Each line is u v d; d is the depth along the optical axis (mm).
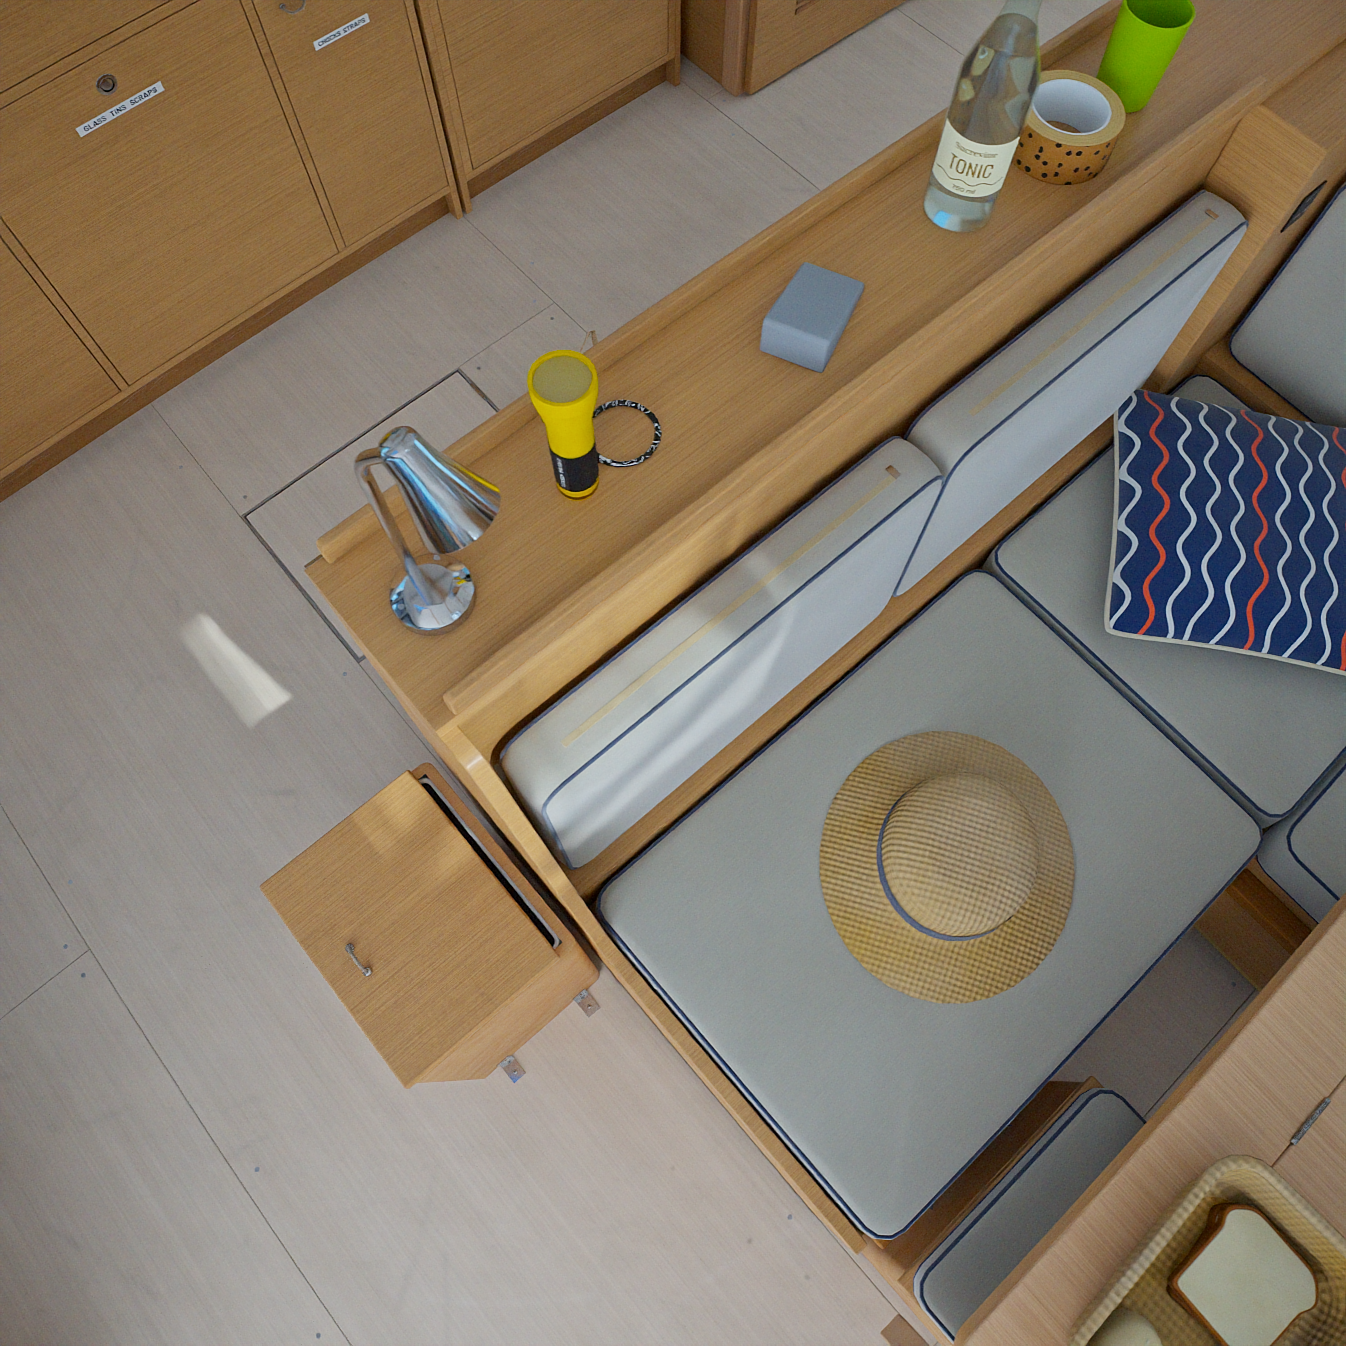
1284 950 1440
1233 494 1322
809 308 931
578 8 2000
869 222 1013
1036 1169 1154
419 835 1234
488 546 878
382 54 1782
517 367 2063
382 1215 1502
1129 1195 836
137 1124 1546
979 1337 798
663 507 892
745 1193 1515
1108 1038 1594
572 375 767
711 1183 1520
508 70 1999
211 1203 1506
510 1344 1440
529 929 1193
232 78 1625
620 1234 1494
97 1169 1521
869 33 2433
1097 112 1028
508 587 864
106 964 1634
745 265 977
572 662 949
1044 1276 814
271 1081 1571
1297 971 902
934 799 1186
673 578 970
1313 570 1286
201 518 1937
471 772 830
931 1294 1107
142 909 1667
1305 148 1098
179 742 1773
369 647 844
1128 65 1021
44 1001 1612
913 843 1168
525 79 2045
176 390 2046
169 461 1984
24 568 1899
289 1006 1613
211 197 1760
